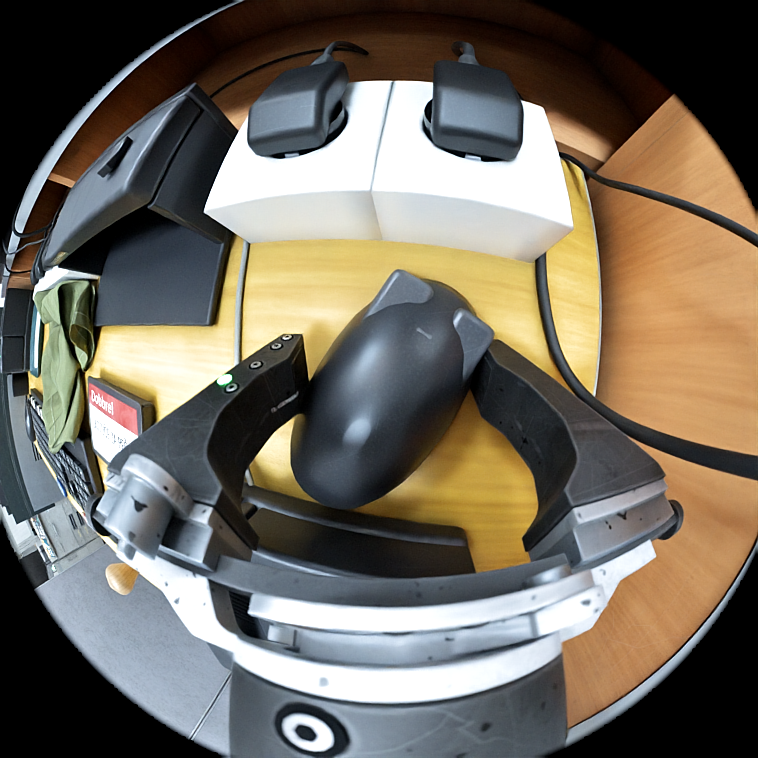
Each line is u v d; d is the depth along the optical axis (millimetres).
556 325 119
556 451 67
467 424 127
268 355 92
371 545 105
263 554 87
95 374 152
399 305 99
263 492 127
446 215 90
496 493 128
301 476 104
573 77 86
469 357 99
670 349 71
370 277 125
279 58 107
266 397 87
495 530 130
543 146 69
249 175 80
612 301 116
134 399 130
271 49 109
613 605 61
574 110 97
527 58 90
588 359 118
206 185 91
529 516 127
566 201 71
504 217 82
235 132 90
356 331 100
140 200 58
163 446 53
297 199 85
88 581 433
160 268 128
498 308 121
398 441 95
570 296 117
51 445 117
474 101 51
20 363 151
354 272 126
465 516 130
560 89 94
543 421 75
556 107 100
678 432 62
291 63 112
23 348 159
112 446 136
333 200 86
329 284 127
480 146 65
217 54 110
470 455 128
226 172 81
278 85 54
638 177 66
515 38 82
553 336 112
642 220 76
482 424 126
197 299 126
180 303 127
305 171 78
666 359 74
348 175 77
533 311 120
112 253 133
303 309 129
